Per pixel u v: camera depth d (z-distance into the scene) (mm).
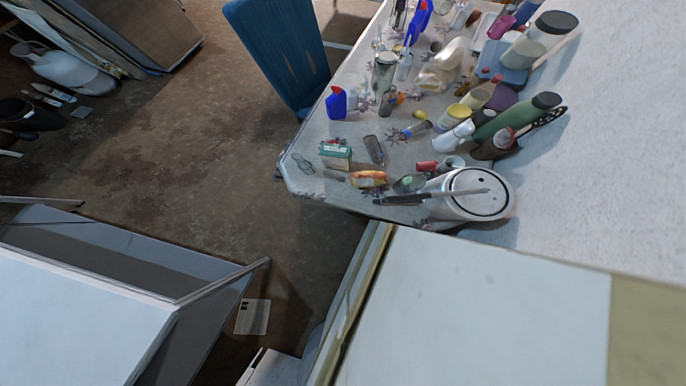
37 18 1271
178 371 1011
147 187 1561
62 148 1661
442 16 1109
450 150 786
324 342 750
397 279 369
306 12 896
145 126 1743
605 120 455
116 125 1742
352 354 414
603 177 405
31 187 1546
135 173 1598
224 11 665
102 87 1731
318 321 1283
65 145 1670
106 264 1169
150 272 1158
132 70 1790
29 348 571
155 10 1589
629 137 394
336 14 2267
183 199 1534
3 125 1586
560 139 550
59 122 1685
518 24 1016
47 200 1323
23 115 1497
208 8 2268
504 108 797
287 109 1825
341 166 725
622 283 93
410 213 735
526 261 144
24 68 1560
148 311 605
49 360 563
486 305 159
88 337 582
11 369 555
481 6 1136
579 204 425
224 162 1641
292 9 841
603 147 432
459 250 228
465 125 655
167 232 1451
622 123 418
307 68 1113
